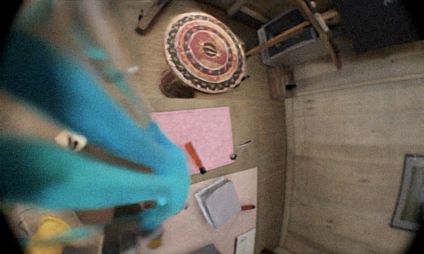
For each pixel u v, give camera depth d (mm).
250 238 679
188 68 637
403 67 679
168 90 1076
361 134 1166
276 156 1941
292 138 1983
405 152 727
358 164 1186
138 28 955
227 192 531
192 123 525
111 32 906
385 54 818
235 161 632
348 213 1211
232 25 1584
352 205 1187
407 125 713
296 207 1898
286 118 2059
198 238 525
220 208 507
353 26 631
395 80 776
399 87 755
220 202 513
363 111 1135
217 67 720
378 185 954
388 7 353
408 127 704
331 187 1460
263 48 1277
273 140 1903
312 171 1716
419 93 574
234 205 539
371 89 1029
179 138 498
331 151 1491
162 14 1132
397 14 341
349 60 1192
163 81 1049
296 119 1928
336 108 1418
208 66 692
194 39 653
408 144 702
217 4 1424
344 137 1346
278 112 1980
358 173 1177
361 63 1077
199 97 1339
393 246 610
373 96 1019
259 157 714
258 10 1439
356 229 1073
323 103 1561
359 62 1094
